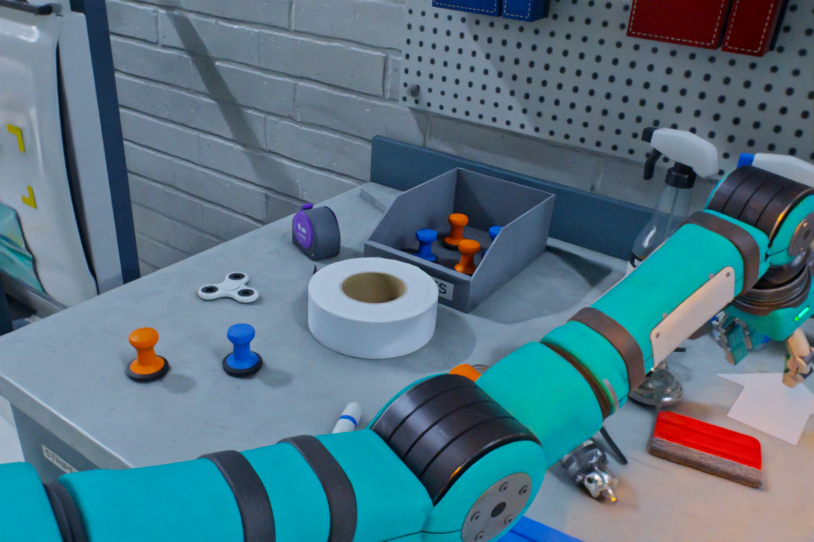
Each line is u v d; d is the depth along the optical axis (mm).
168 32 1511
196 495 310
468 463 385
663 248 503
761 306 574
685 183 855
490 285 934
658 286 477
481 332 861
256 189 1530
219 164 1571
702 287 478
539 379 439
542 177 1124
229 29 1403
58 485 297
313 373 765
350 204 1200
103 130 1493
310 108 1355
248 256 1003
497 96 1100
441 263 1013
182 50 1506
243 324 754
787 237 500
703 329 595
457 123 1178
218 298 894
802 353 623
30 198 1387
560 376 437
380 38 1205
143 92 1635
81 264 1405
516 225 942
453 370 729
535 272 1015
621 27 956
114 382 729
